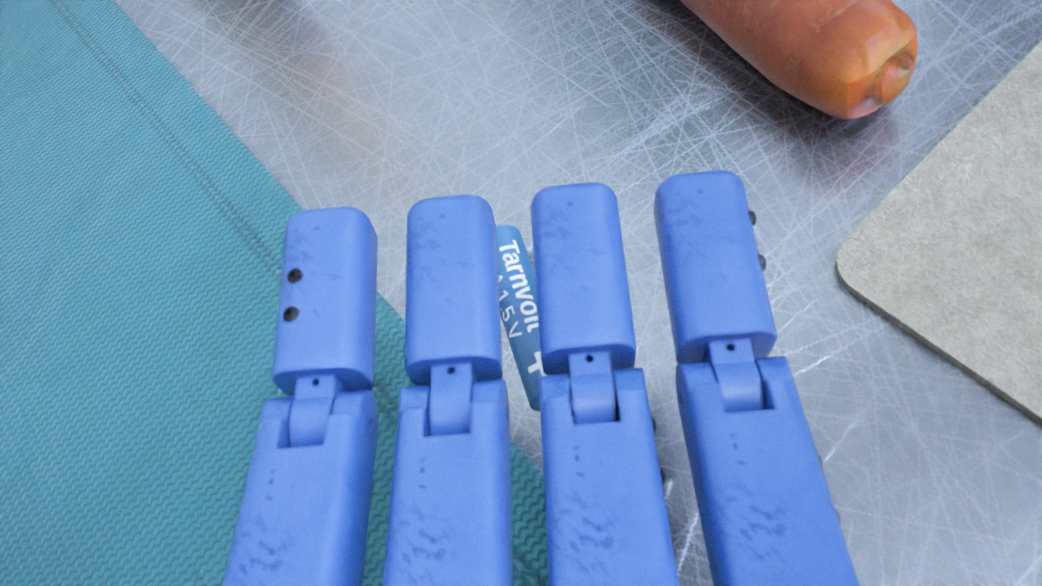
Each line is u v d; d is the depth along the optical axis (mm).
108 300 209
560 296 115
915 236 160
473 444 104
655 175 186
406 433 106
